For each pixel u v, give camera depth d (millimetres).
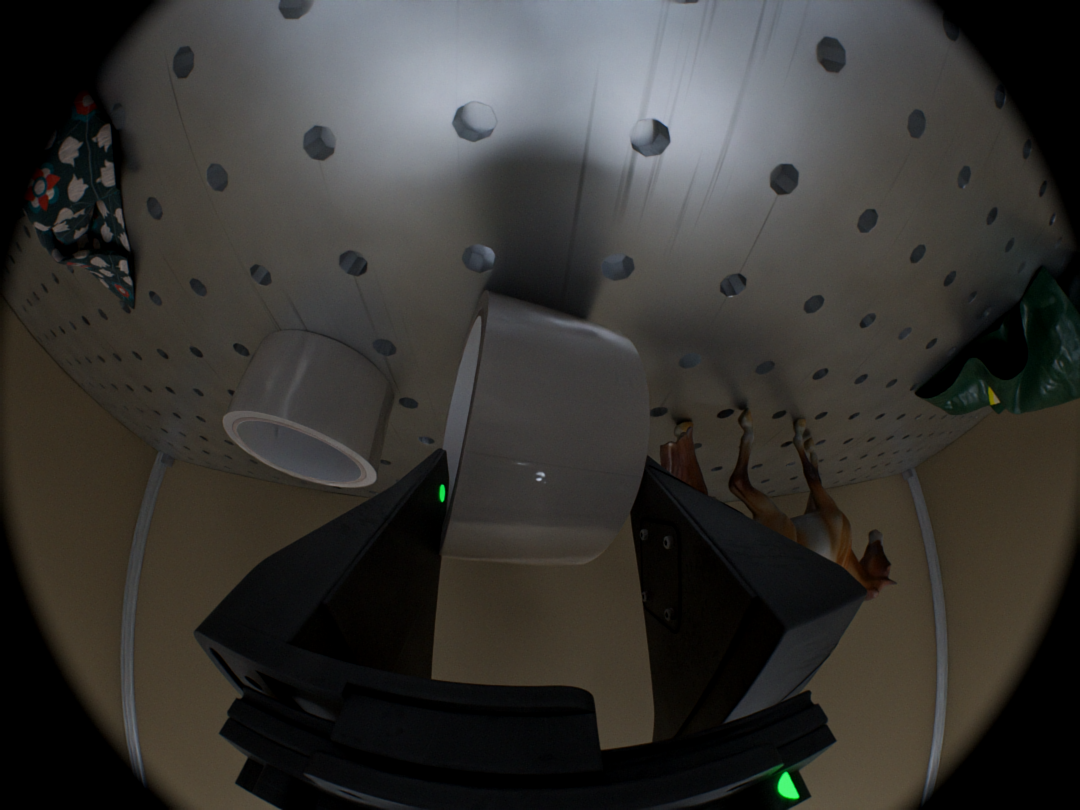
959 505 289
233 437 138
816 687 247
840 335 141
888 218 80
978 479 254
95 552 155
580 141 81
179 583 251
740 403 199
